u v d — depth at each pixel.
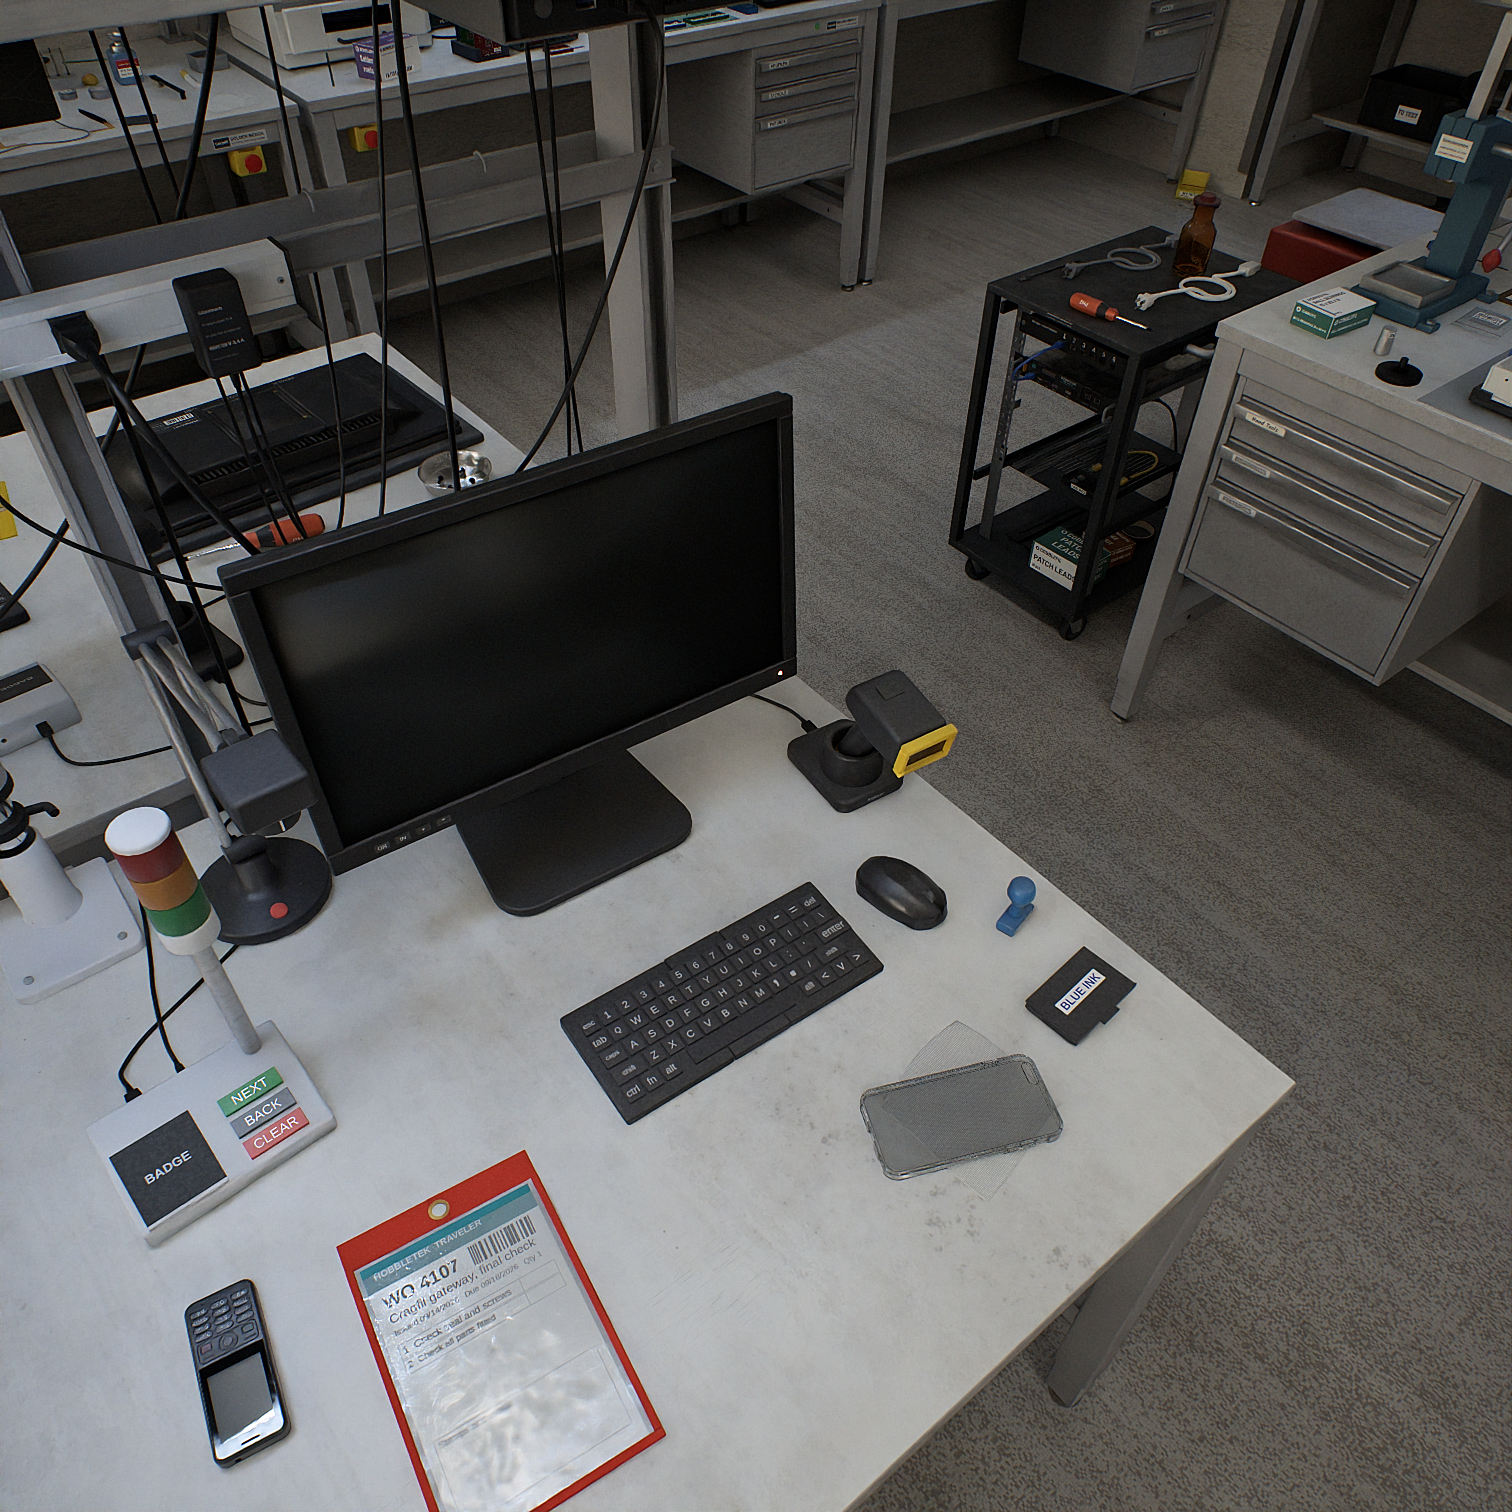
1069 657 2.759
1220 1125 1.015
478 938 1.144
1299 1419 1.604
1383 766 2.514
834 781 1.273
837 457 3.389
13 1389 0.852
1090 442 2.797
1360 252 2.802
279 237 0.968
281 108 1.032
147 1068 1.039
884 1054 1.060
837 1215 0.953
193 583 0.997
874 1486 0.824
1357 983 2.115
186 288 0.881
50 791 1.276
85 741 1.332
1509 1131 1.913
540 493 0.930
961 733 2.568
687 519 1.032
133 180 3.295
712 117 3.694
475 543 0.925
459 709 1.000
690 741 1.346
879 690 1.160
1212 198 2.379
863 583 2.955
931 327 4.007
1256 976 2.123
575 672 1.051
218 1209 0.949
